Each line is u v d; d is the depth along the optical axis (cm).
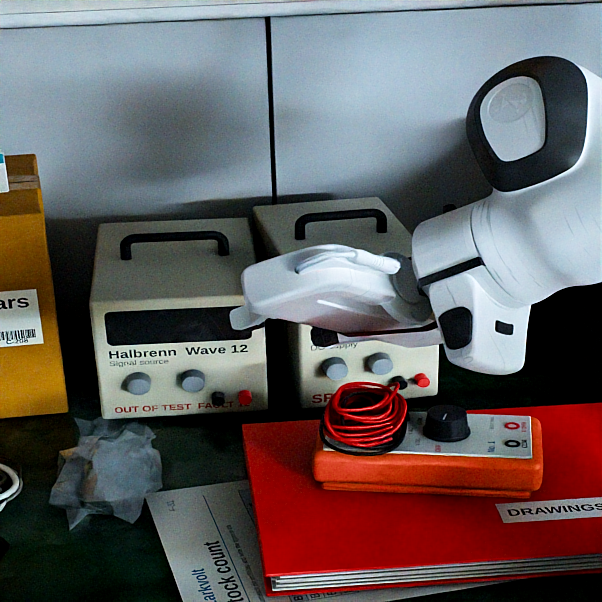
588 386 138.0
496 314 92.4
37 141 147.1
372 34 146.7
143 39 143.3
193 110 148.0
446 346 91.7
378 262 91.8
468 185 157.3
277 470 119.0
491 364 92.0
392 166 154.7
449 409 116.1
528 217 88.7
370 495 115.0
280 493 115.6
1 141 146.5
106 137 148.0
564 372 141.0
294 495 115.2
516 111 90.1
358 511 112.8
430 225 93.9
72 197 150.9
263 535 109.7
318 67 147.6
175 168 151.0
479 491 114.2
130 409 131.4
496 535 109.2
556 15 148.7
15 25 111.5
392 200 156.8
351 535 109.5
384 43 147.4
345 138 152.2
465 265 90.6
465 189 157.5
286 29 145.0
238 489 120.8
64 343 149.2
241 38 144.8
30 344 129.8
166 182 151.6
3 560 111.3
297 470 119.0
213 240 139.5
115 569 109.9
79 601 106.0
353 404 121.2
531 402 135.0
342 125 151.4
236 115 149.0
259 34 144.9
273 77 147.4
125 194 151.6
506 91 91.4
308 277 91.4
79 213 151.9
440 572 107.4
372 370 130.6
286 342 135.3
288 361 135.9
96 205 151.8
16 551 112.4
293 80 147.9
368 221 140.0
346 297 93.7
